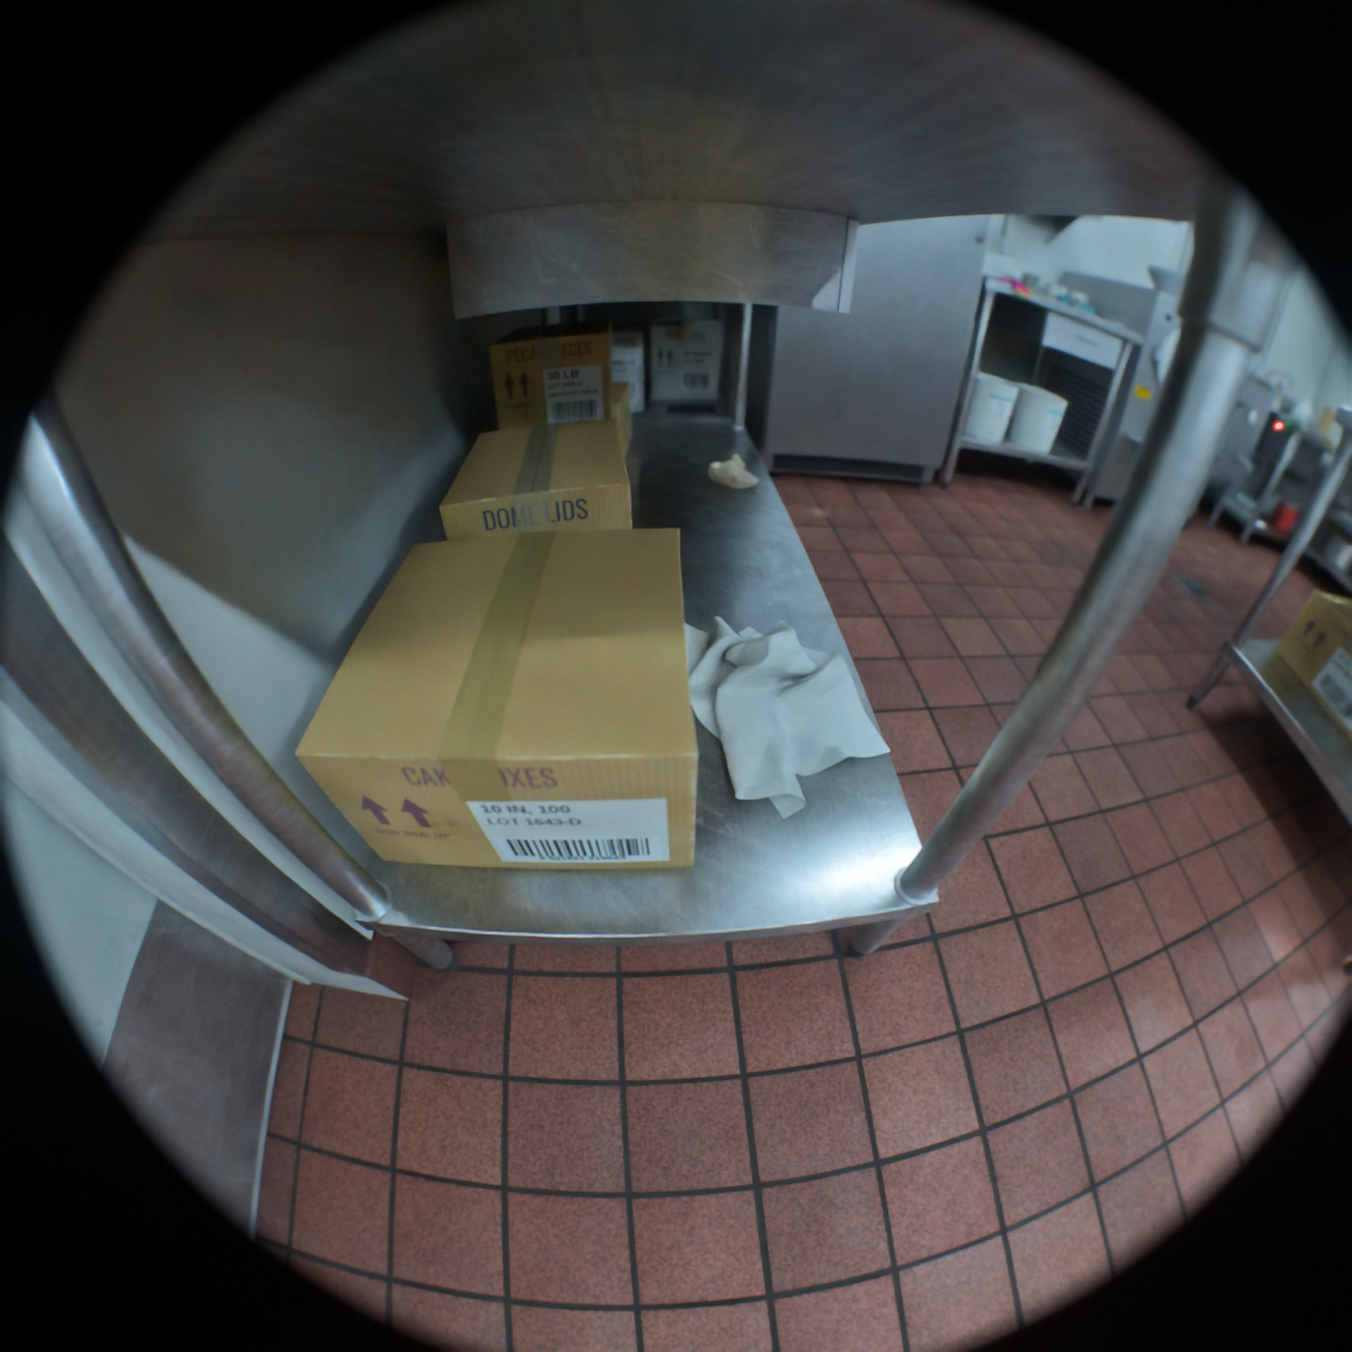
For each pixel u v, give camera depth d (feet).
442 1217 1.191
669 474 4.167
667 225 1.723
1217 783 2.896
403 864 1.646
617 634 1.607
